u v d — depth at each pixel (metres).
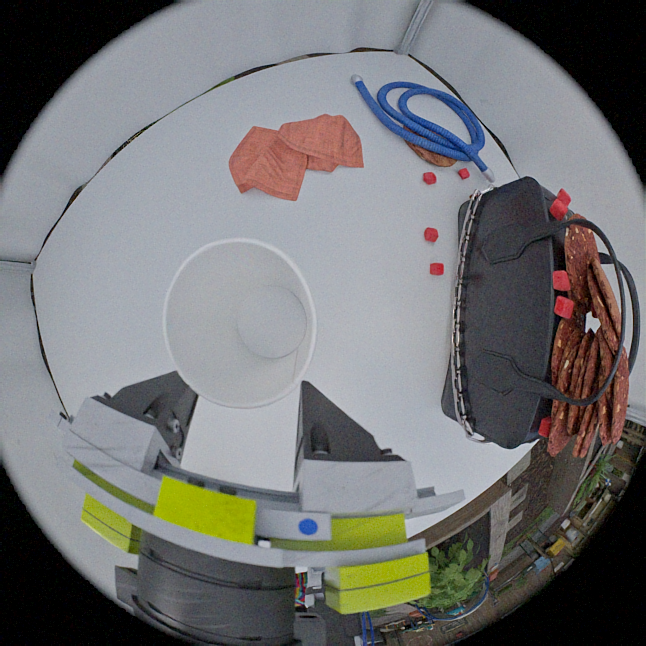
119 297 0.315
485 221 0.257
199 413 0.332
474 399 0.259
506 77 0.157
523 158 0.297
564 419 0.126
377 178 0.328
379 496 0.069
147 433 0.068
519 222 0.191
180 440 0.096
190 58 0.178
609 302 0.084
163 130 0.298
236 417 0.335
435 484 0.363
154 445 0.068
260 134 0.312
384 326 0.340
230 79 0.538
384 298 0.338
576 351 0.132
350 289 0.334
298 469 0.088
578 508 1.637
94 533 0.159
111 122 0.208
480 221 0.268
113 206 0.302
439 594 0.442
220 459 0.338
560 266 0.152
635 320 0.067
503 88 0.193
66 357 0.309
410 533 0.370
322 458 0.081
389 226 0.333
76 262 0.302
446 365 0.349
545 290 0.162
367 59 0.308
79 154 0.201
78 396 0.315
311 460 0.078
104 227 0.304
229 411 0.334
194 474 0.074
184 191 0.312
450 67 0.265
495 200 0.230
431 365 0.347
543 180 0.283
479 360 0.259
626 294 0.155
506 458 0.373
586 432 0.094
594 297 0.100
